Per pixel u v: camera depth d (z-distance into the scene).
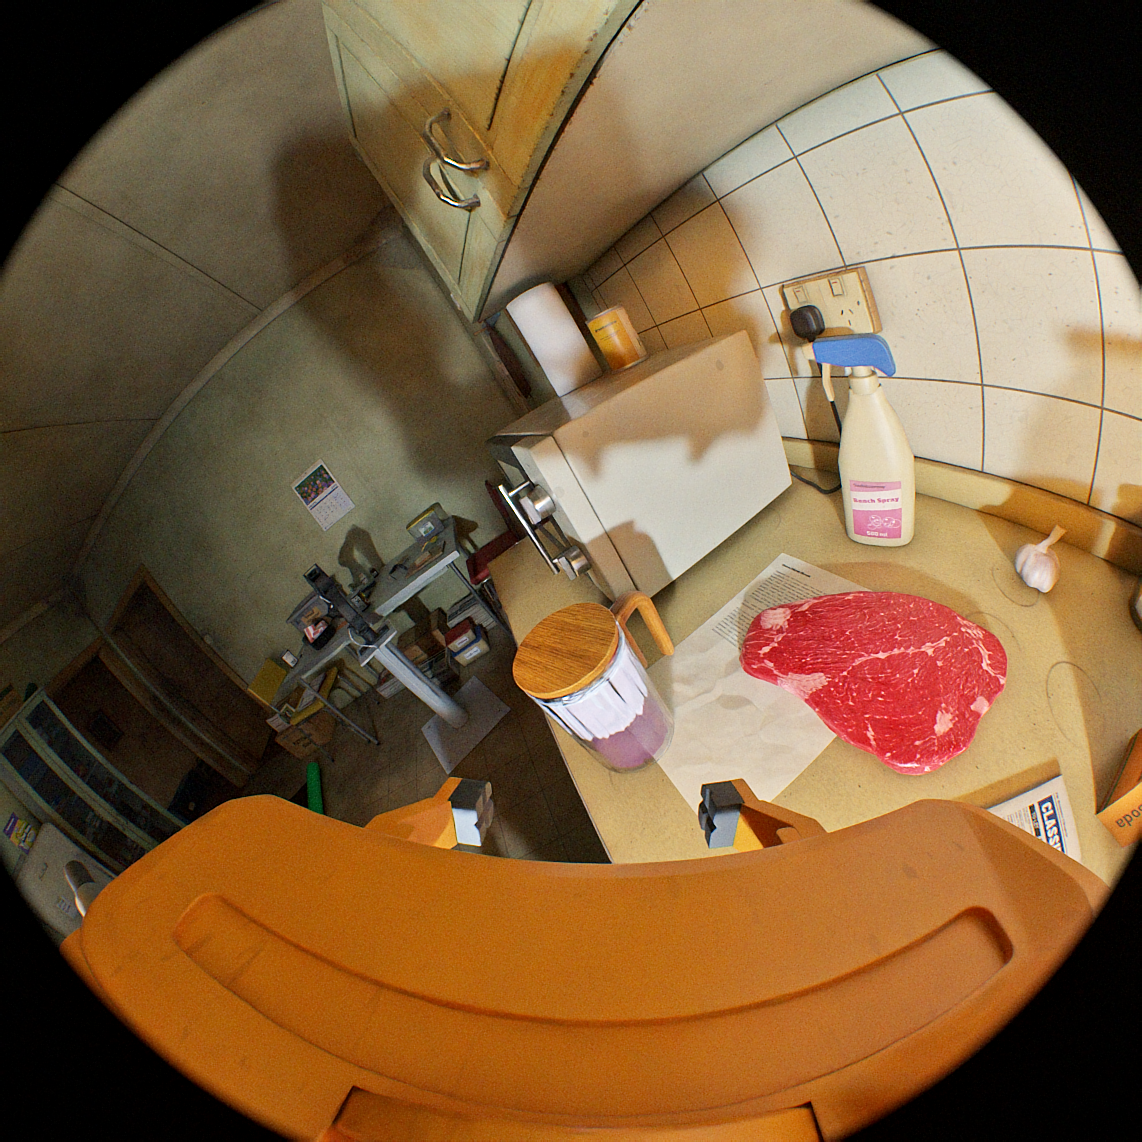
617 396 0.380
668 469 0.430
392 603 1.708
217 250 0.764
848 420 0.297
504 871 0.057
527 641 0.304
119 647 1.670
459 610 2.465
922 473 0.334
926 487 0.337
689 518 0.465
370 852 0.057
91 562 1.399
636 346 0.559
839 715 0.232
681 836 0.241
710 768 0.279
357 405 2.018
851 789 0.194
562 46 0.074
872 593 0.295
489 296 0.561
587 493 0.408
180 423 1.536
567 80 0.101
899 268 0.206
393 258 1.722
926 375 0.262
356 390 1.981
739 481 0.474
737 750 0.278
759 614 0.365
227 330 1.353
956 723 0.158
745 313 0.459
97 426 0.840
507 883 0.053
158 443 1.493
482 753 1.600
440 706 1.720
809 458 0.529
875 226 0.193
